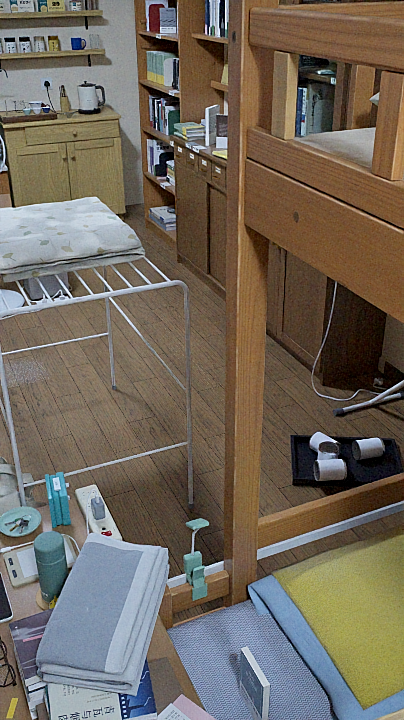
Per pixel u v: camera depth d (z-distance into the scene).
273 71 1.254
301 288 3.414
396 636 1.592
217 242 4.270
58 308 4.261
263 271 1.434
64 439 3.074
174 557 2.454
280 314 3.656
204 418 3.210
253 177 1.290
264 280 1.445
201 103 4.492
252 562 1.820
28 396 3.385
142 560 1.487
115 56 5.528
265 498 2.723
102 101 5.402
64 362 3.675
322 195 1.097
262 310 1.477
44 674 1.308
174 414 3.240
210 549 2.486
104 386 3.461
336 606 1.674
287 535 1.856
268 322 3.803
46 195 5.382
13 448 2.241
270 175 1.231
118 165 5.501
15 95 5.357
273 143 1.203
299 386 3.449
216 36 4.046
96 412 3.259
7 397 2.152
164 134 4.941
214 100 4.518
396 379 3.440
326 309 3.256
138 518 2.629
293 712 1.561
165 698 1.369
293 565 1.823
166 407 3.292
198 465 2.907
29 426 3.163
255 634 1.744
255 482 1.695
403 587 1.705
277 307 3.672
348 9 1.278
